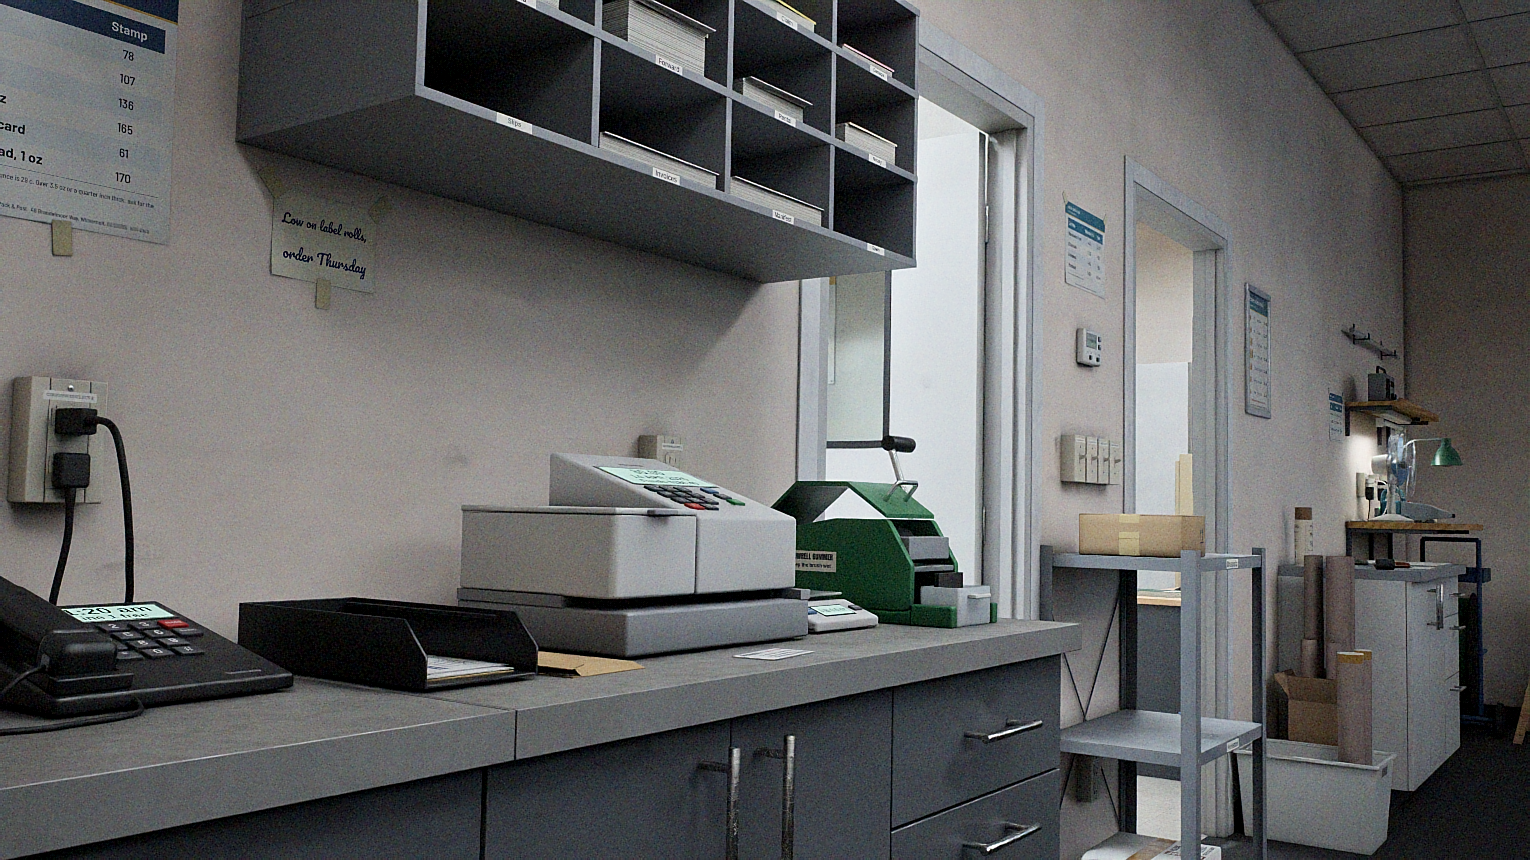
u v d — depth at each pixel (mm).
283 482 1453
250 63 1407
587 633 1353
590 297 1869
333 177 1515
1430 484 7268
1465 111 6063
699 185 1597
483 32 1442
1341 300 6044
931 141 3231
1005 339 3123
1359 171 6450
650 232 1831
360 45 1294
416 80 1242
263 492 1432
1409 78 5631
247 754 807
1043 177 3202
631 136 1740
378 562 1557
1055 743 1916
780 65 1910
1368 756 4350
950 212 3189
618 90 1632
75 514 1264
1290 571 4977
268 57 1387
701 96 1649
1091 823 3393
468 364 1679
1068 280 3330
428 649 1254
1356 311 6321
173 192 1353
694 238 1865
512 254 1746
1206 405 4465
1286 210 5224
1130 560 3011
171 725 893
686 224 1775
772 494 2233
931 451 3176
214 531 1384
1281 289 5132
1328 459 5755
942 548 1931
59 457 1202
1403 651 4731
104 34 1296
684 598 1549
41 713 931
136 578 1313
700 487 1639
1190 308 8120
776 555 1577
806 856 1371
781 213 1741
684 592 1431
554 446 1804
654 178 1532
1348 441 6109
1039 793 1866
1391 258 7125
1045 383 3204
